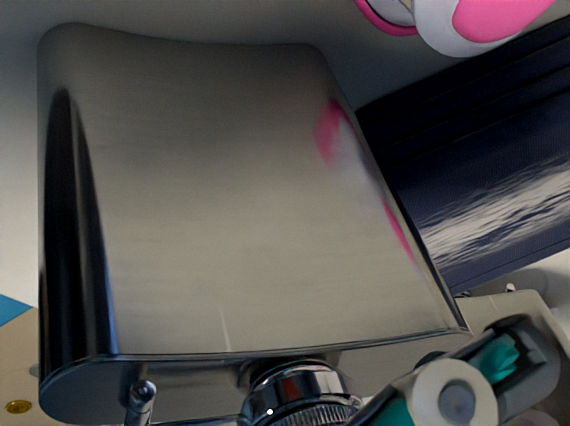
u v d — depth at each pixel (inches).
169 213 5.85
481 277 10.67
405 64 9.37
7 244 9.86
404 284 5.85
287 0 8.17
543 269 14.45
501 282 14.39
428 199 8.89
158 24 7.95
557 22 9.37
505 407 3.12
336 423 4.73
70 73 6.88
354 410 4.93
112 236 5.40
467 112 8.95
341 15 8.52
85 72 6.93
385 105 9.46
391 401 3.06
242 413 5.08
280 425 4.76
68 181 5.77
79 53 7.16
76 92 6.65
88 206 5.56
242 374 5.14
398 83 9.58
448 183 8.76
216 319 5.16
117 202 5.71
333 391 4.91
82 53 7.17
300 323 5.36
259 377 5.22
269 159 6.82
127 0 7.64
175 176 6.24
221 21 8.14
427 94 9.38
